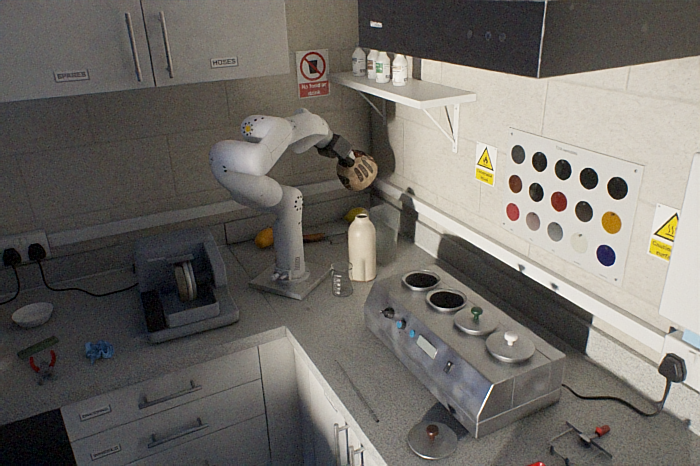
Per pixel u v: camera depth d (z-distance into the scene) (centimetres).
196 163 201.6
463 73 169.1
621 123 124.5
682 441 120.2
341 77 200.0
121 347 157.5
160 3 149.7
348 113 222.2
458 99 163.0
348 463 145.7
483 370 121.3
